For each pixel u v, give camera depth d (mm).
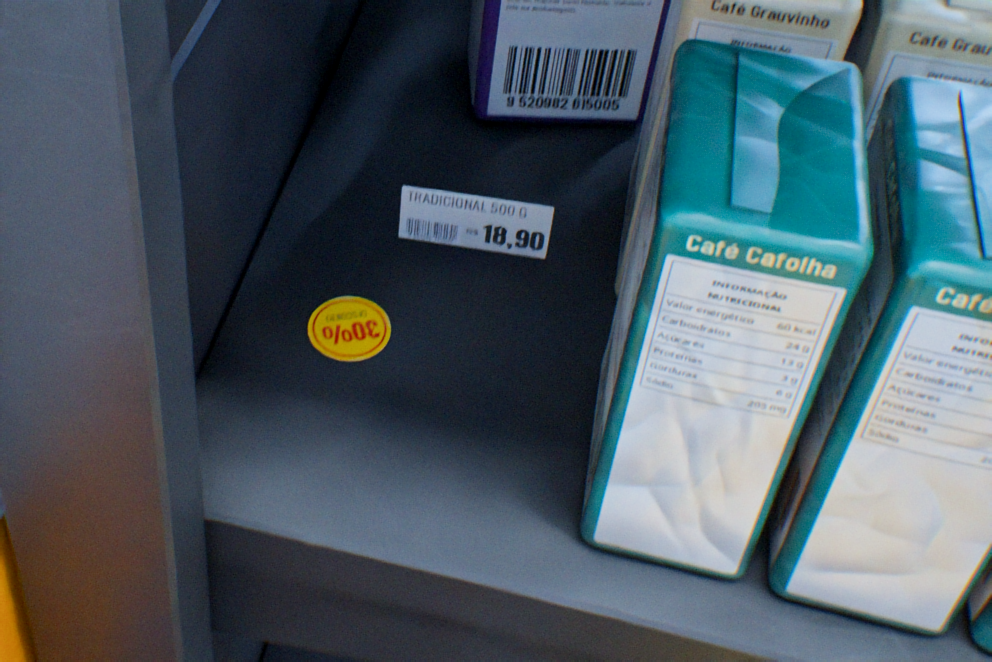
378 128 637
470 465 494
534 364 532
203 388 515
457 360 531
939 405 381
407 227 578
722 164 378
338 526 472
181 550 446
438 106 652
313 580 484
